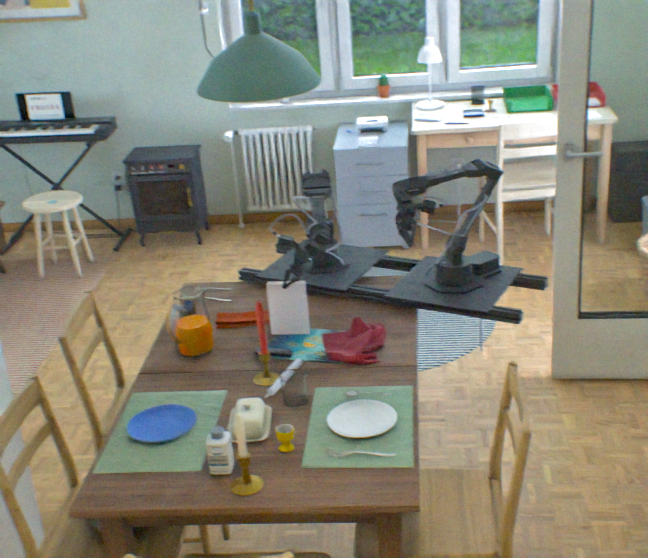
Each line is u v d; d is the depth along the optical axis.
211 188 6.453
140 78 6.191
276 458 2.714
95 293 5.670
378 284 3.697
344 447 2.732
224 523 2.638
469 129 5.526
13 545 3.287
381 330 3.339
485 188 3.433
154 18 6.034
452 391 4.403
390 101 6.094
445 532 2.831
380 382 3.042
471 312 3.392
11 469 2.877
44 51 6.173
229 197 6.469
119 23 6.064
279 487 2.593
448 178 3.376
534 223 6.137
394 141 5.741
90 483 2.680
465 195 6.337
